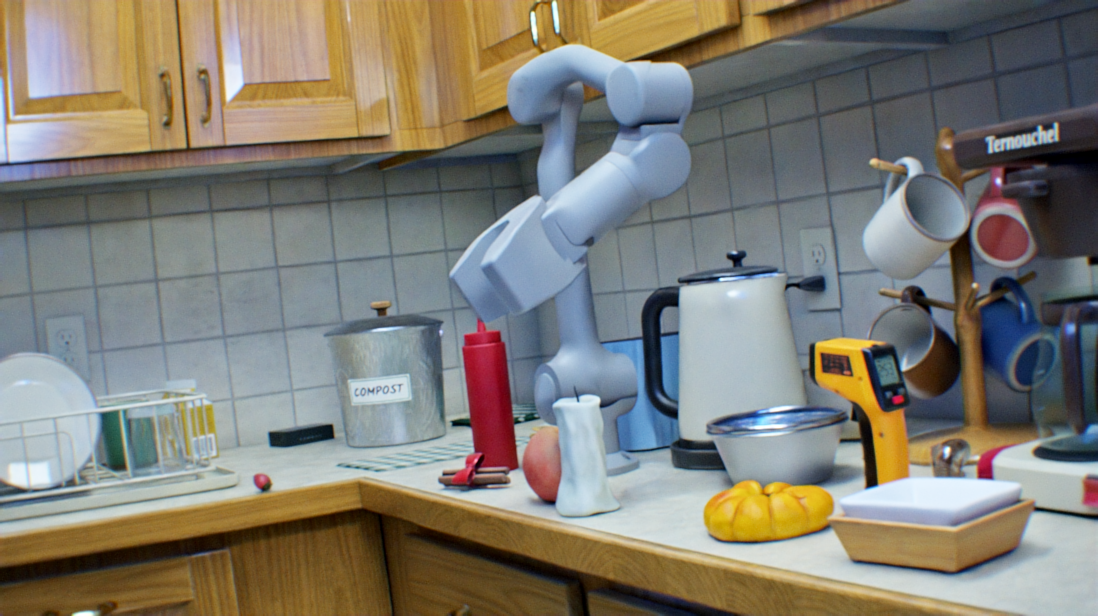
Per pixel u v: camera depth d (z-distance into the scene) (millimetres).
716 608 1080
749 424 1398
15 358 1720
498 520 1339
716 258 2016
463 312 2475
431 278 2447
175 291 2215
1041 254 1029
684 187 2071
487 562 1424
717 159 1986
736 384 1455
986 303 1345
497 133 2065
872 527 911
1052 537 921
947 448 1208
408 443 2047
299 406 2315
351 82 2054
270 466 1933
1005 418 1522
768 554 1008
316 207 2344
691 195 2056
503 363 1630
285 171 2316
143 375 2182
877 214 1320
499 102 1910
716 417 1462
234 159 1977
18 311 2082
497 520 1341
